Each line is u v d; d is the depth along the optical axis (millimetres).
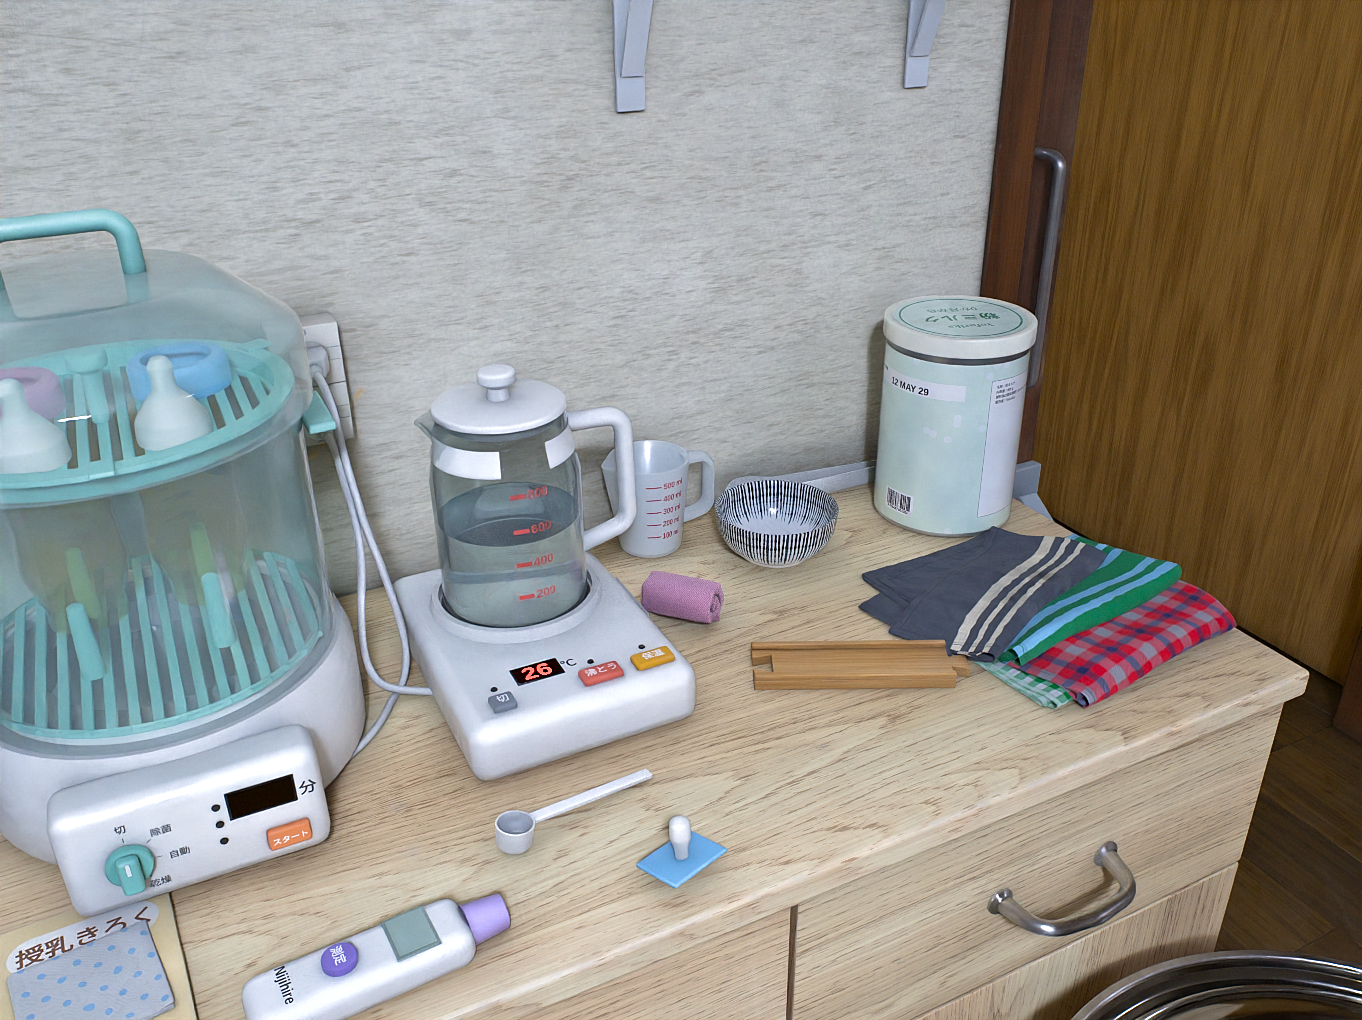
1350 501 2087
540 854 674
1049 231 1145
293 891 650
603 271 934
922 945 753
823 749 756
